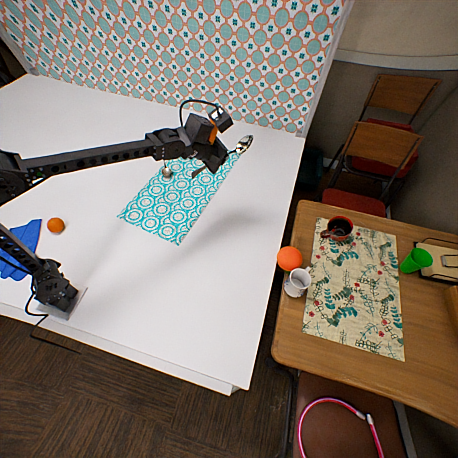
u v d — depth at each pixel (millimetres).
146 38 1323
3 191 529
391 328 985
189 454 1349
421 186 1780
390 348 947
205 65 1345
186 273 1022
